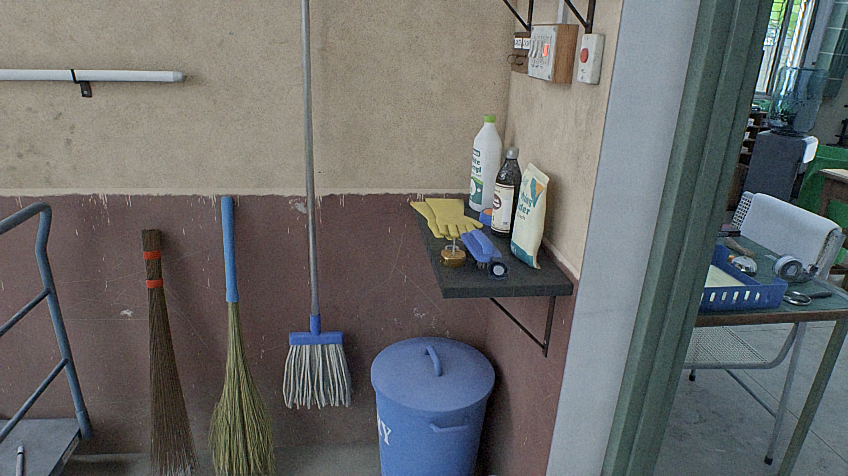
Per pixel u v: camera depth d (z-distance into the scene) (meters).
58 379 1.617
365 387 1.782
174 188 1.452
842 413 2.101
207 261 1.543
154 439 1.572
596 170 0.953
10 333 1.540
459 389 1.422
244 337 1.651
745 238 1.831
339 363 1.624
